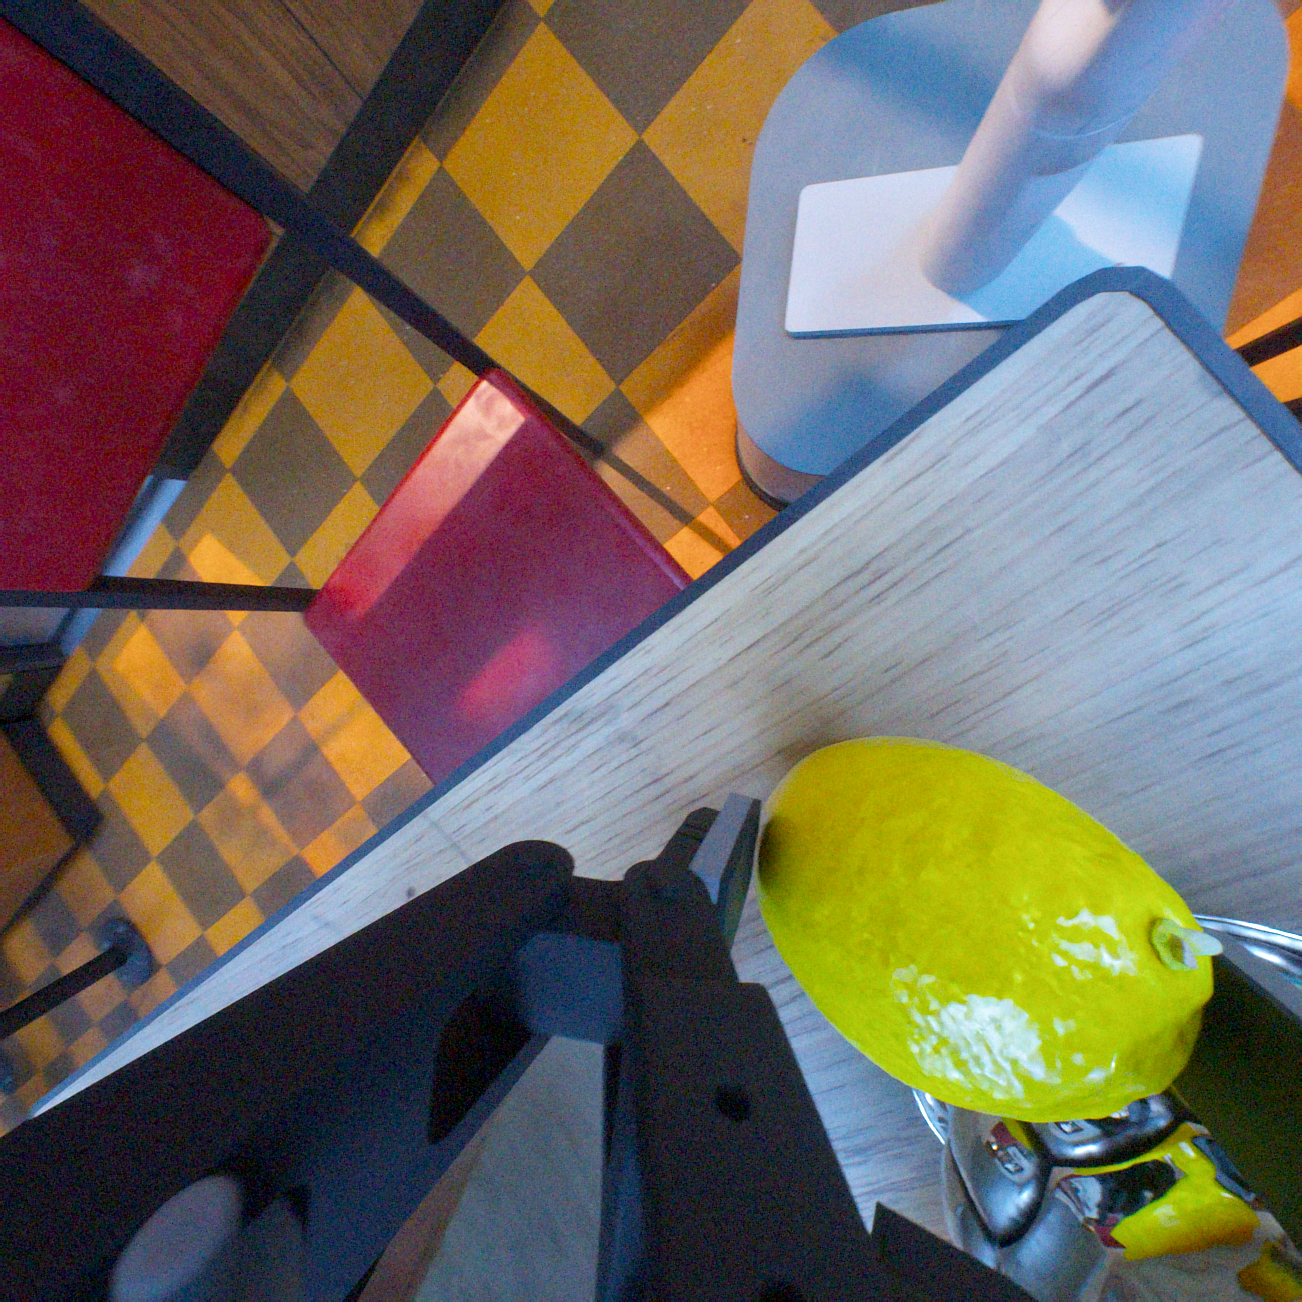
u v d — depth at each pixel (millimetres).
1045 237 433
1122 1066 53
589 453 897
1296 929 104
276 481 1119
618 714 143
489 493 455
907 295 468
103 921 1597
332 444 1059
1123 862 59
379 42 770
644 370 848
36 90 197
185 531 1227
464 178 890
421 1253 90
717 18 741
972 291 453
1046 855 60
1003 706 114
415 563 490
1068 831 63
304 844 1268
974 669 115
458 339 415
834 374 504
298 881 1296
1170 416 98
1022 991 55
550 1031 56
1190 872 108
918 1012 62
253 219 269
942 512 112
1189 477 99
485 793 161
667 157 789
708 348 813
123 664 1374
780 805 94
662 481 866
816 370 508
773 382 522
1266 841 104
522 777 155
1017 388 105
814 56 470
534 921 54
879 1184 140
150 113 224
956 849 64
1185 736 105
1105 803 111
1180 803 107
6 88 192
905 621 117
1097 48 243
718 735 135
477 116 867
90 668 1421
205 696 1295
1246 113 393
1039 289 439
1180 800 107
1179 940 53
